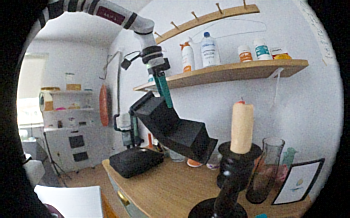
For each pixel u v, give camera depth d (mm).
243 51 291
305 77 190
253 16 293
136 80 876
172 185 305
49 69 655
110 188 886
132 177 337
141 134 866
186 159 504
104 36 1220
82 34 912
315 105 159
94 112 1486
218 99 470
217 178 300
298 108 231
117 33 1264
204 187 280
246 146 111
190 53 421
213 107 487
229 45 409
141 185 294
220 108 466
